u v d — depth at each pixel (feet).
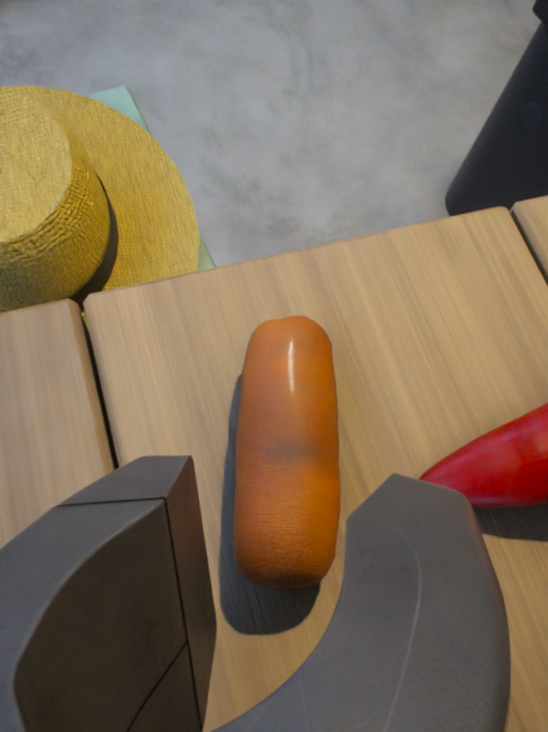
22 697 0.275
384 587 0.307
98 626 0.354
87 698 0.347
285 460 0.606
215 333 0.751
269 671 0.616
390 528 0.361
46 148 1.650
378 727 0.237
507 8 4.737
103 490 0.416
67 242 1.605
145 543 0.386
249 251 3.710
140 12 4.379
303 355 0.657
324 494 0.607
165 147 3.949
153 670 0.418
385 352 0.761
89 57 4.179
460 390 0.751
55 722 0.309
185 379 0.725
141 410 0.706
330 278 0.794
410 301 0.792
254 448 0.618
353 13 4.567
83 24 4.288
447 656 0.266
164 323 0.750
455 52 4.506
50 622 0.306
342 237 3.807
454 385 0.752
